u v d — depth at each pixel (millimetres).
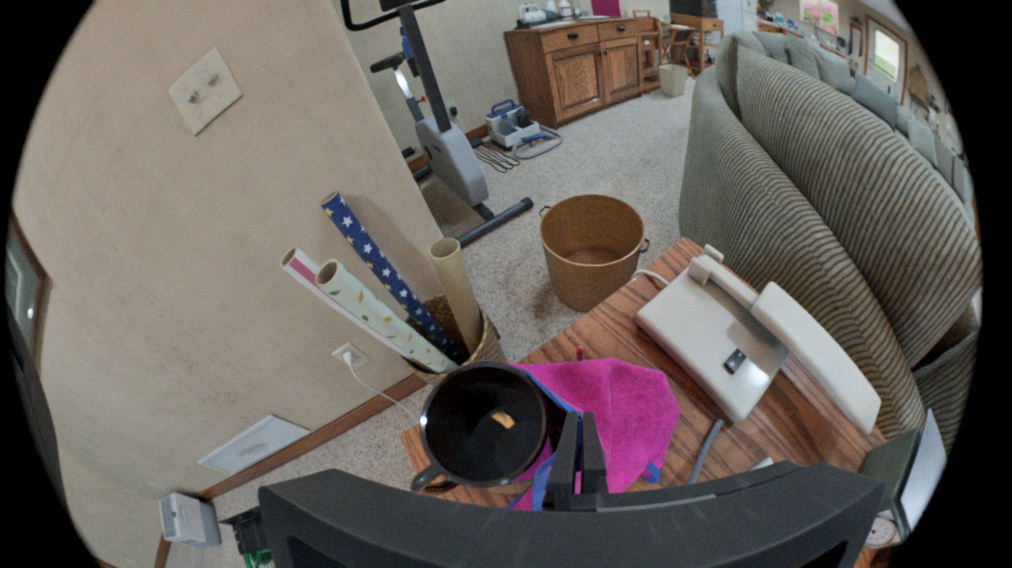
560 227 1160
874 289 197
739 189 487
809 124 274
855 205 209
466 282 608
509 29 1749
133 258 300
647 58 2324
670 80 2035
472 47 1742
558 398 139
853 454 102
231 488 861
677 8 1984
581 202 1101
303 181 473
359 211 575
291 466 944
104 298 261
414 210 643
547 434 154
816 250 294
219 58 243
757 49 506
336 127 447
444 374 630
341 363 804
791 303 185
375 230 621
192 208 359
